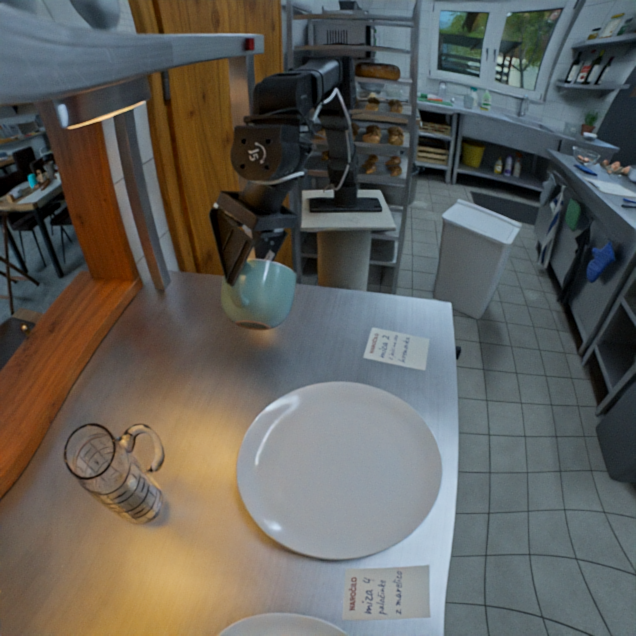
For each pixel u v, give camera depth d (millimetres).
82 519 378
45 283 2469
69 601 305
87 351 603
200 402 549
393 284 2162
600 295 1542
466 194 3427
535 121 3253
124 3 480
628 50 2624
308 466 463
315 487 440
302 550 360
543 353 1828
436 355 612
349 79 542
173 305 723
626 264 1295
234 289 497
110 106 297
